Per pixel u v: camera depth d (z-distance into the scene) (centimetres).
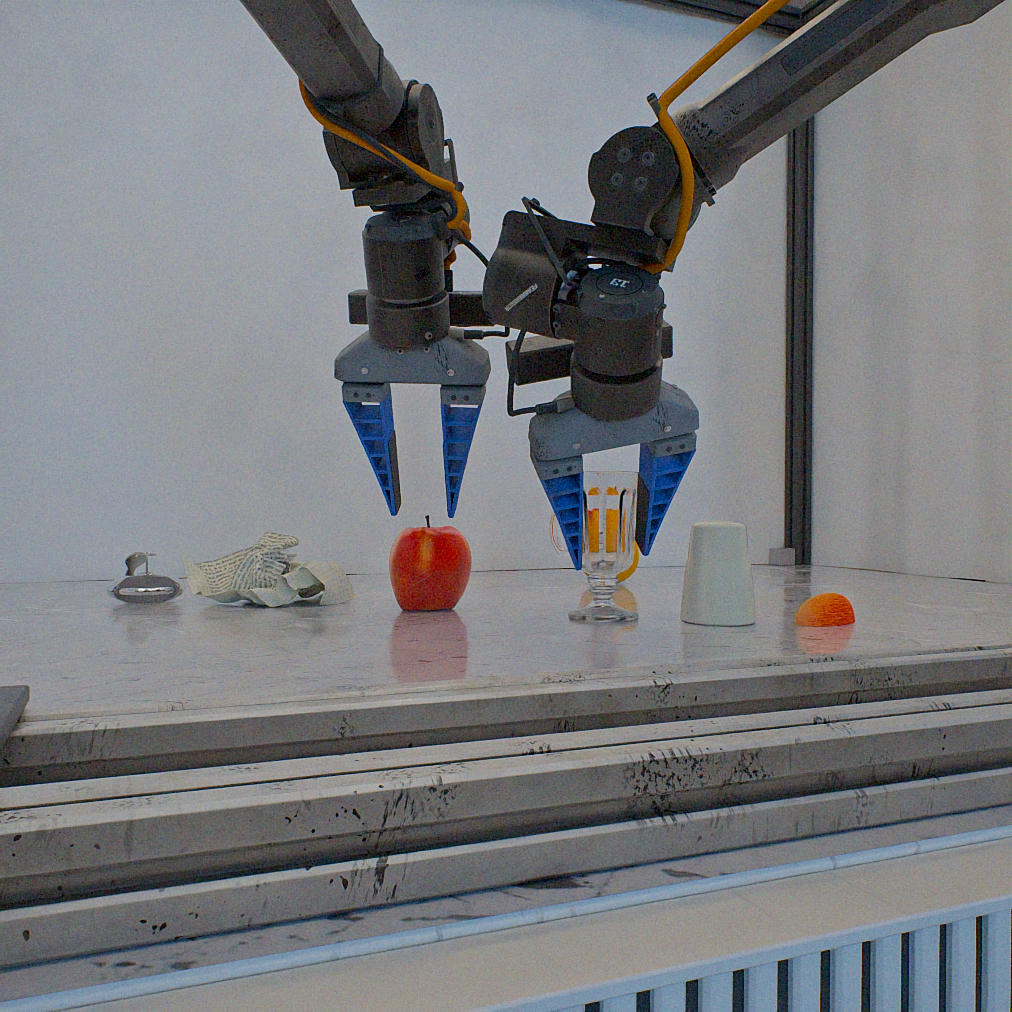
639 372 60.9
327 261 120.3
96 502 109.2
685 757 24.8
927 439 123.9
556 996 18.6
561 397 63.6
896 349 129.9
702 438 141.1
